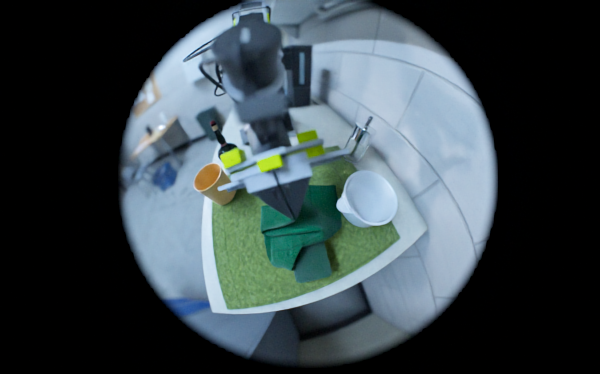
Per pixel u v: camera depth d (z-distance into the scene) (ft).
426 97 0.533
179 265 2.184
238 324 0.901
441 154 0.579
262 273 0.594
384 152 1.207
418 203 0.879
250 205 0.865
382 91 0.920
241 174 0.454
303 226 0.643
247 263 0.620
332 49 1.253
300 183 0.483
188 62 2.217
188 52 1.916
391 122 0.981
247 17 0.253
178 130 4.882
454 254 0.437
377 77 0.885
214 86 4.226
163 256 2.113
